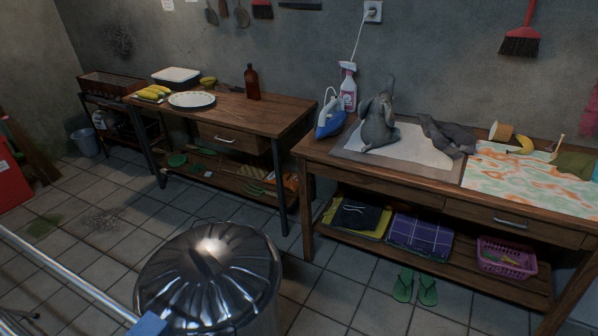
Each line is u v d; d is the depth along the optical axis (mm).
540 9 1222
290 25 1752
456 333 1504
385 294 1688
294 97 1969
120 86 2313
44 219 2282
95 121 2999
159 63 2413
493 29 1327
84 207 2373
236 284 1023
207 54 2141
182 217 2239
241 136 1731
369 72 1676
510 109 1449
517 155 1337
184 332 935
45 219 2282
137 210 2320
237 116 1783
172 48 2268
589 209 1063
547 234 1115
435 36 1444
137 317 554
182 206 2334
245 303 993
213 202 2355
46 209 2373
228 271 1052
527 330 1496
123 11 2313
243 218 2204
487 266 1480
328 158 1390
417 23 1451
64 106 2903
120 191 2512
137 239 2087
